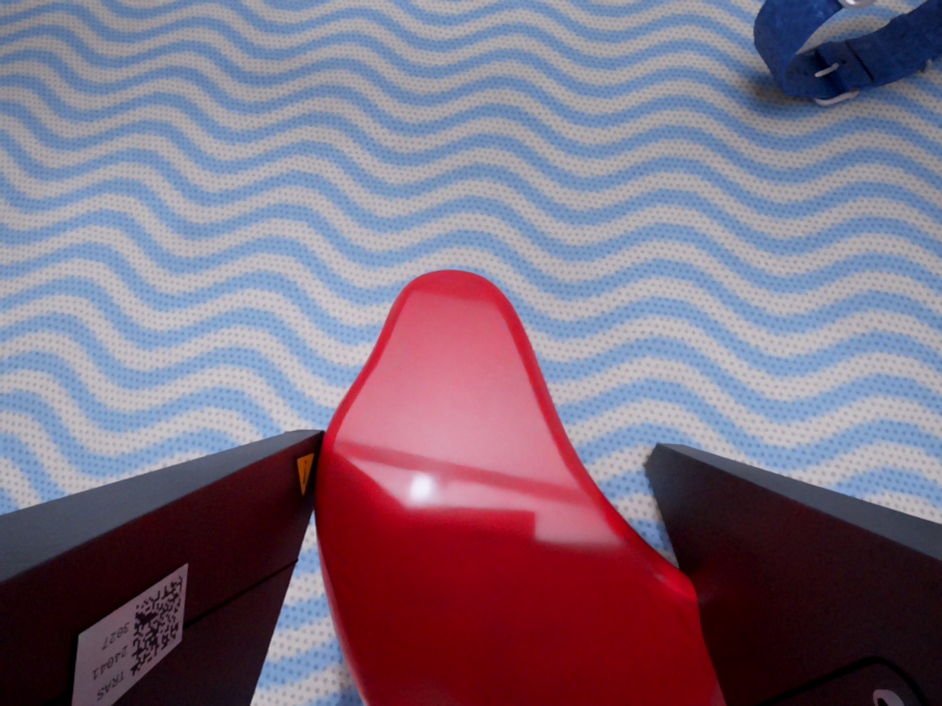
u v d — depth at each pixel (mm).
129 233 142
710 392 119
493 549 88
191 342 130
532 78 152
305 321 130
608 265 131
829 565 54
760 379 119
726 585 75
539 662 82
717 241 132
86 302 136
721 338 123
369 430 96
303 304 132
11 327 134
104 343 131
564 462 92
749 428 116
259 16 167
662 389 120
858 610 50
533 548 87
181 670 52
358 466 94
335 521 91
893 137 139
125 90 160
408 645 84
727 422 116
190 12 169
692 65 151
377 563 88
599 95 149
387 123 150
